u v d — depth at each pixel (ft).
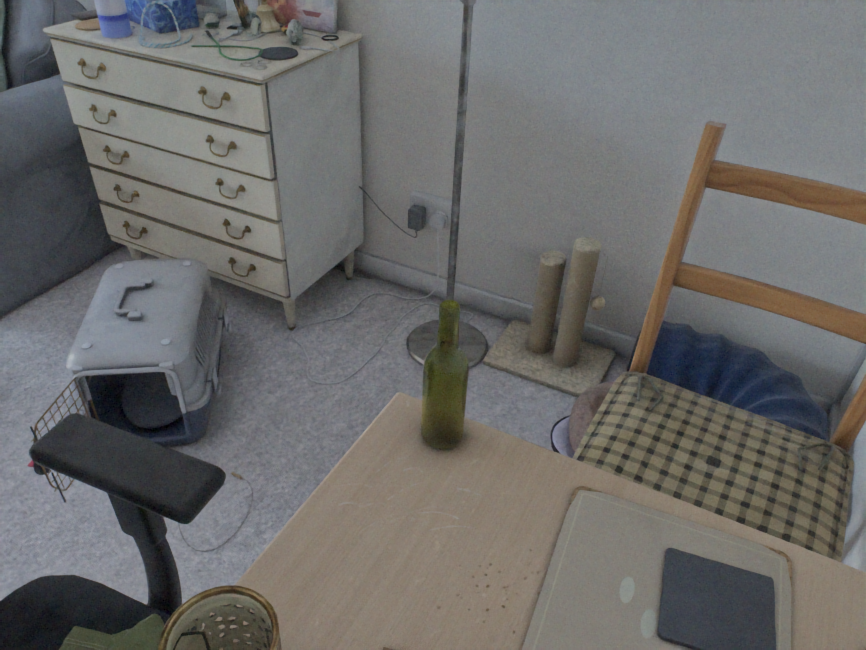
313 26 6.378
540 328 6.672
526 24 5.699
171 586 3.260
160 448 2.855
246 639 1.856
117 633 2.961
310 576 2.184
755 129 5.308
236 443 5.917
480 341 7.005
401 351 6.947
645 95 5.556
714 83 5.271
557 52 5.702
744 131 5.353
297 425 6.103
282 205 6.166
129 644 2.900
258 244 6.476
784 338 6.105
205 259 6.964
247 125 5.714
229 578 4.907
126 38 6.051
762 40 4.971
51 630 2.979
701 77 5.291
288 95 5.759
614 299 6.712
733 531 2.360
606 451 3.810
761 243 5.753
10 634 2.959
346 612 2.091
